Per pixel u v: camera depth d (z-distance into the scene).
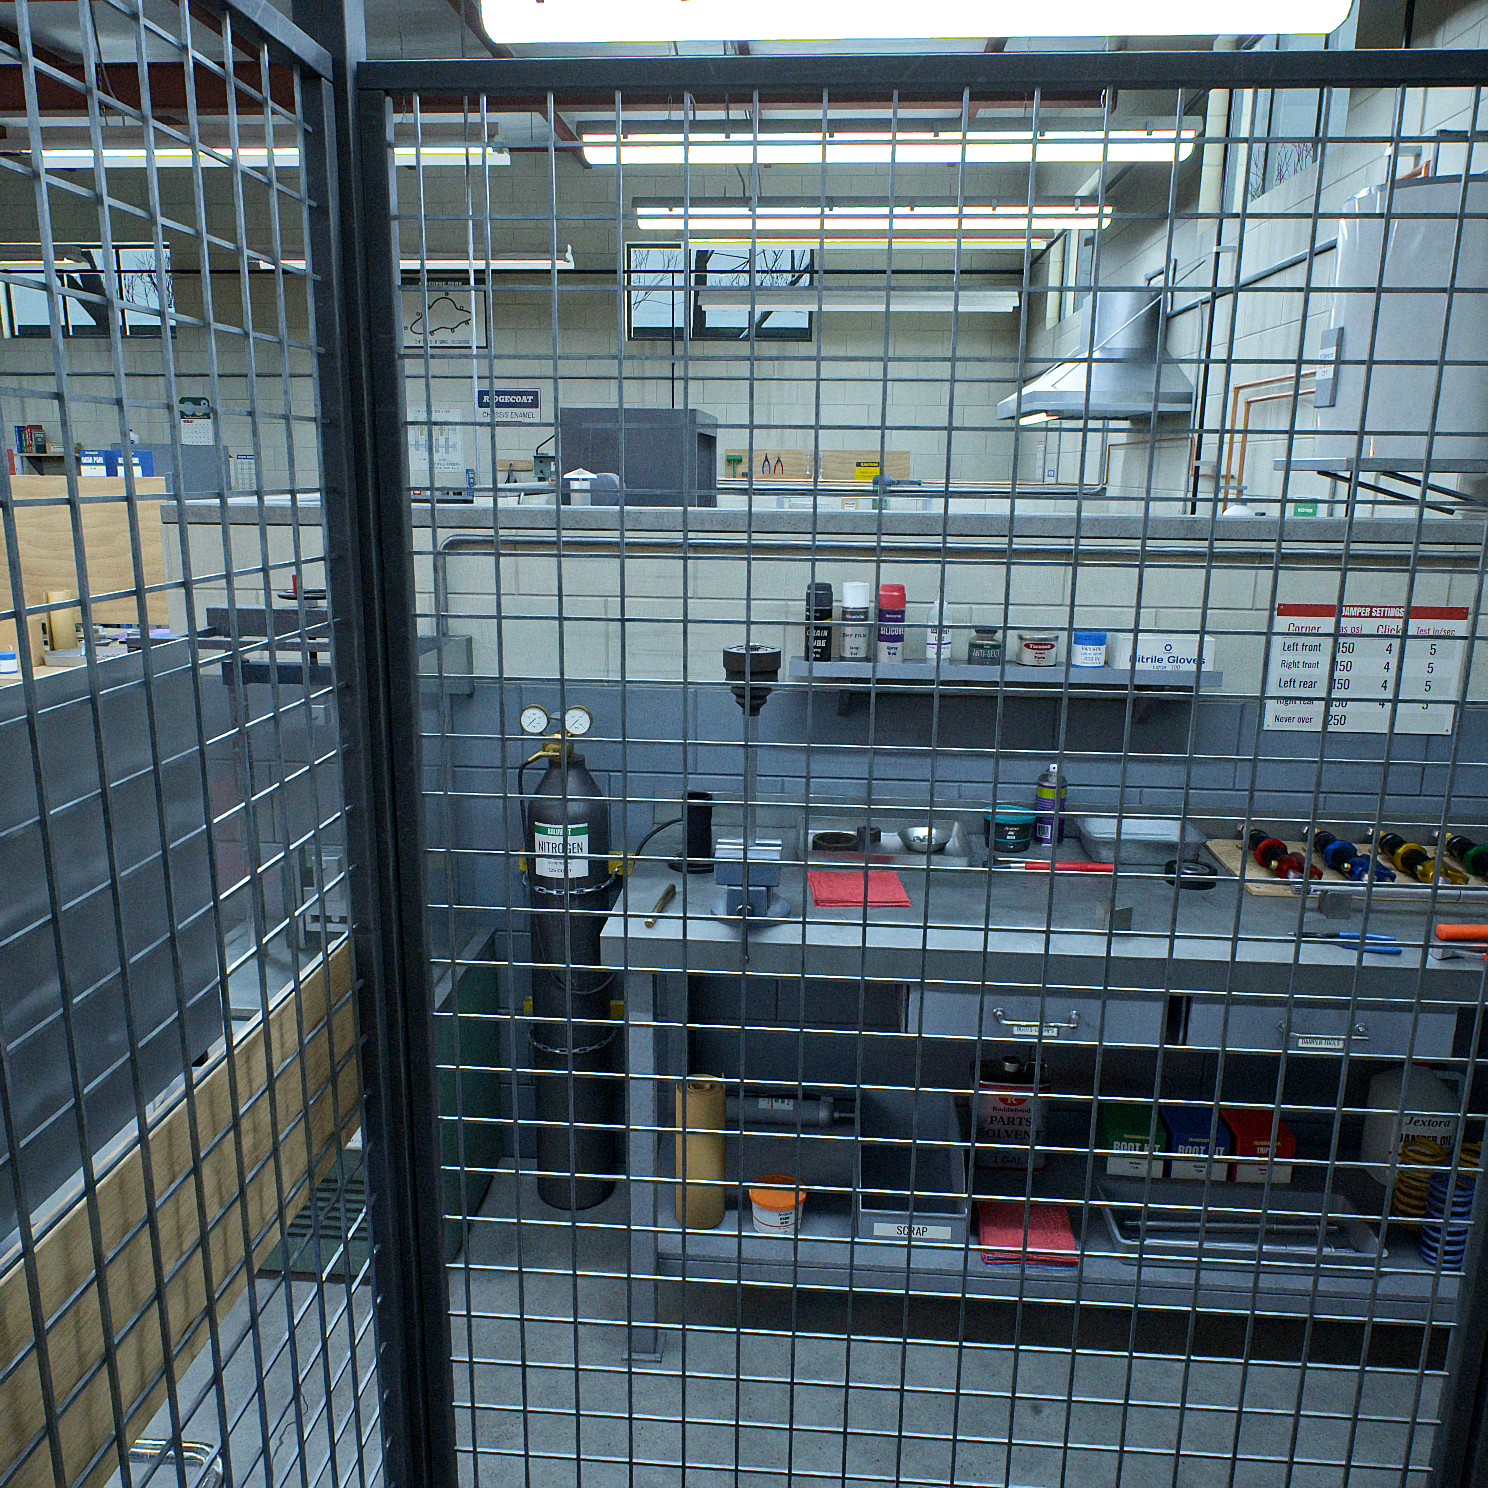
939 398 10.246
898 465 10.375
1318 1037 2.047
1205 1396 2.286
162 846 0.684
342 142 0.875
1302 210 4.201
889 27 3.373
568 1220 2.796
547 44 7.439
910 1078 2.917
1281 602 2.605
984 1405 2.258
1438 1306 2.277
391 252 0.900
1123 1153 1.028
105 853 0.649
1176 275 5.729
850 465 10.405
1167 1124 2.673
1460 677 2.612
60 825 0.610
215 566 2.763
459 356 0.922
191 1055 0.745
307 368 10.583
